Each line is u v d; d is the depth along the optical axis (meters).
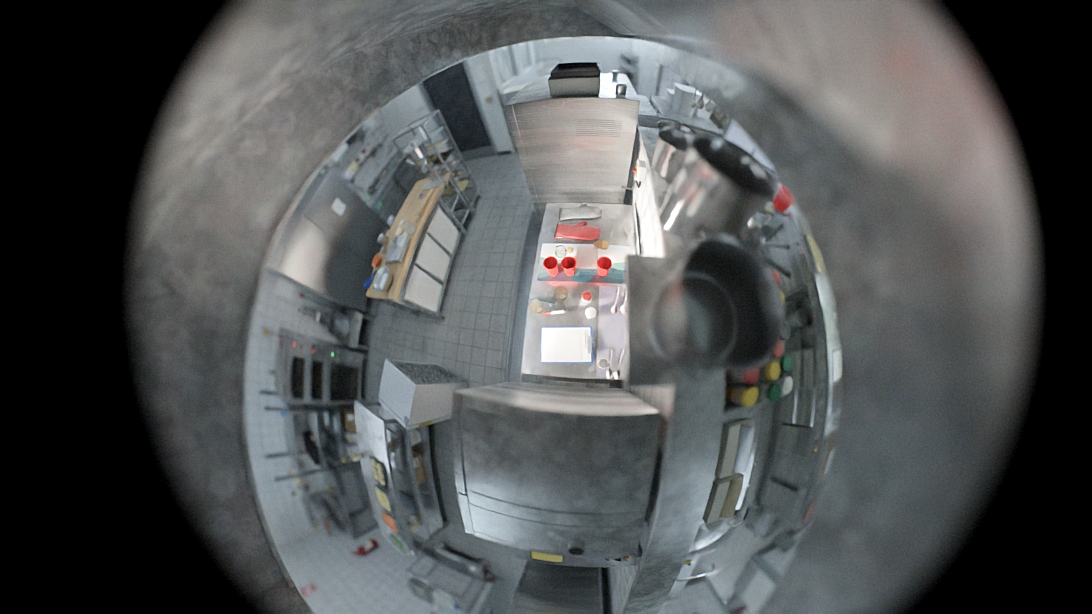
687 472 0.464
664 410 0.738
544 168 1.451
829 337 1.048
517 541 0.387
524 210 2.728
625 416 0.616
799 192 0.235
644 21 0.179
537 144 1.229
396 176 2.294
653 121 1.145
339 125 0.199
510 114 0.971
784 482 0.864
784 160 0.251
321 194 0.902
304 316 1.032
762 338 0.411
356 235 1.685
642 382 0.593
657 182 0.883
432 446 1.626
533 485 0.519
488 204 2.815
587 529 0.431
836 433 0.098
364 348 1.943
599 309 1.314
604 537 0.409
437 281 2.246
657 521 0.387
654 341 0.629
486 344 2.106
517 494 0.498
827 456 0.582
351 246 1.621
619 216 1.566
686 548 0.295
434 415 1.371
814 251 1.318
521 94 0.972
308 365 0.829
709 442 0.498
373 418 0.973
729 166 0.561
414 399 1.125
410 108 1.798
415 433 1.450
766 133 0.274
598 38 2.602
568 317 1.302
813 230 0.218
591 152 1.297
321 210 0.973
